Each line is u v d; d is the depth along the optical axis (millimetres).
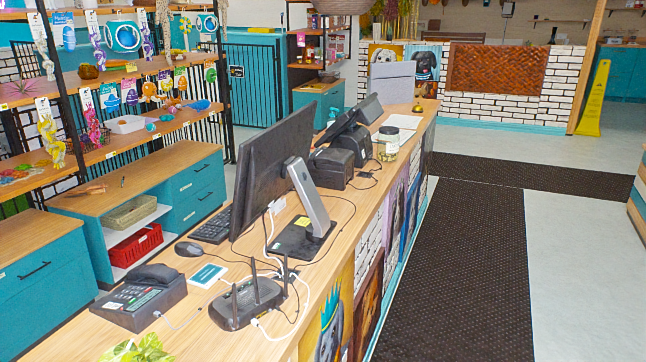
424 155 3028
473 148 5102
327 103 5641
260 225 1593
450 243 3194
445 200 3846
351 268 1575
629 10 6970
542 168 4513
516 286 2734
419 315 2493
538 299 2624
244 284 1205
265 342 1064
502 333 2364
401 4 5669
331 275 1311
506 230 3364
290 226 1559
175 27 9826
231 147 4606
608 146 5125
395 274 2673
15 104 1926
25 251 2102
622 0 6956
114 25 2263
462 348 2266
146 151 4936
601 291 2694
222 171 3591
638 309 2546
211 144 3534
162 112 3239
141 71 2617
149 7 2551
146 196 3020
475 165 4602
